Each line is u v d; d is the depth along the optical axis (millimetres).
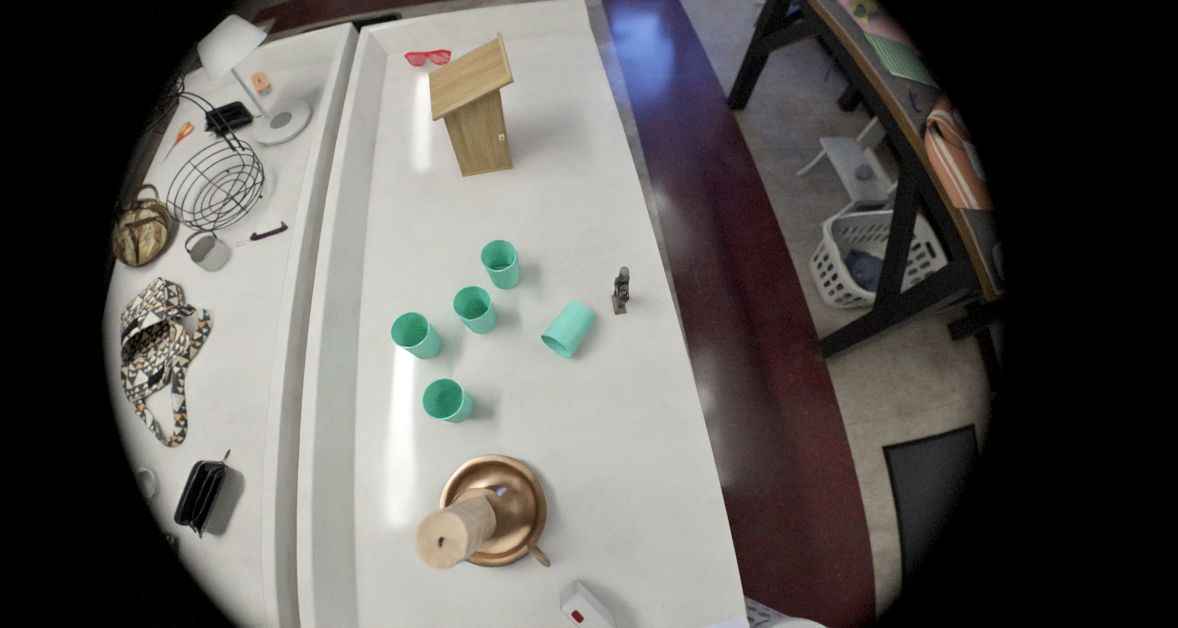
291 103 1122
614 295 831
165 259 932
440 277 884
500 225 936
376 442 746
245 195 917
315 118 1110
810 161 2073
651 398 769
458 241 921
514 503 681
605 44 2497
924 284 1089
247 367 810
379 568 658
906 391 1565
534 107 1091
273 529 612
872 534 1350
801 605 1270
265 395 785
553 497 703
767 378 1613
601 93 1108
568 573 653
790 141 2133
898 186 1149
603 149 1022
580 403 768
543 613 628
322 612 573
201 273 909
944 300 1035
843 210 1796
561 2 1179
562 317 771
